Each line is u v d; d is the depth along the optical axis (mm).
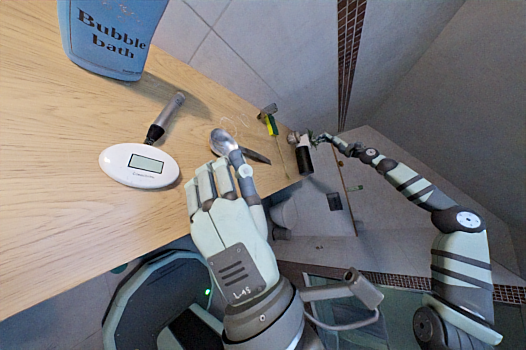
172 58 272
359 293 94
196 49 277
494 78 363
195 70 323
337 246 1435
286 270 1457
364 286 94
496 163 605
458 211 280
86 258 122
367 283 95
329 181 1647
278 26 270
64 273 108
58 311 448
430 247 1013
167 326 543
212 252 88
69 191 123
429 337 233
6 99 101
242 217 93
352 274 102
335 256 1284
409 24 327
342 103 754
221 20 235
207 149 297
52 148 119
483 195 903
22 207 98
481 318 207
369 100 811
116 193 155
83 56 136
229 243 88
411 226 1336
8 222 91
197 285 723
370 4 263
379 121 1208
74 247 117
